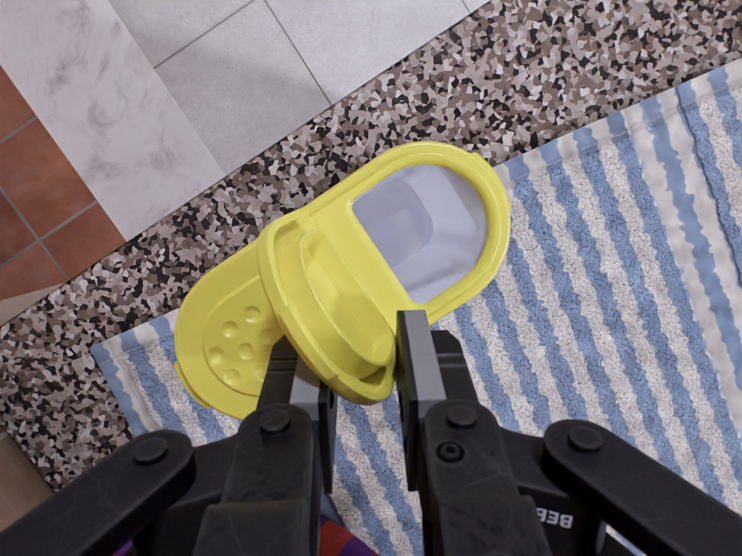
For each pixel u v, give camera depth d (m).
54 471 0.263
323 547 0.235
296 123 1.095
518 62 0.241
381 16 1.070
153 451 0.081
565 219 0.247
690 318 0.254
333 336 0.102
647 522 0.070
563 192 0.245
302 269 0.104
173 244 0.249
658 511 0.072
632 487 0.075
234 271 0.141
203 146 1.098
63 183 1.102
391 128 0.244
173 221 0.247
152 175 1.103
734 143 0.244
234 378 0.145
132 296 0.252
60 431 0.260
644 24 0.240
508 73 0.241
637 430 0.262
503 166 0.243
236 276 0.141
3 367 0.255
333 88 1.087
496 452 0.082
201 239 0.249
